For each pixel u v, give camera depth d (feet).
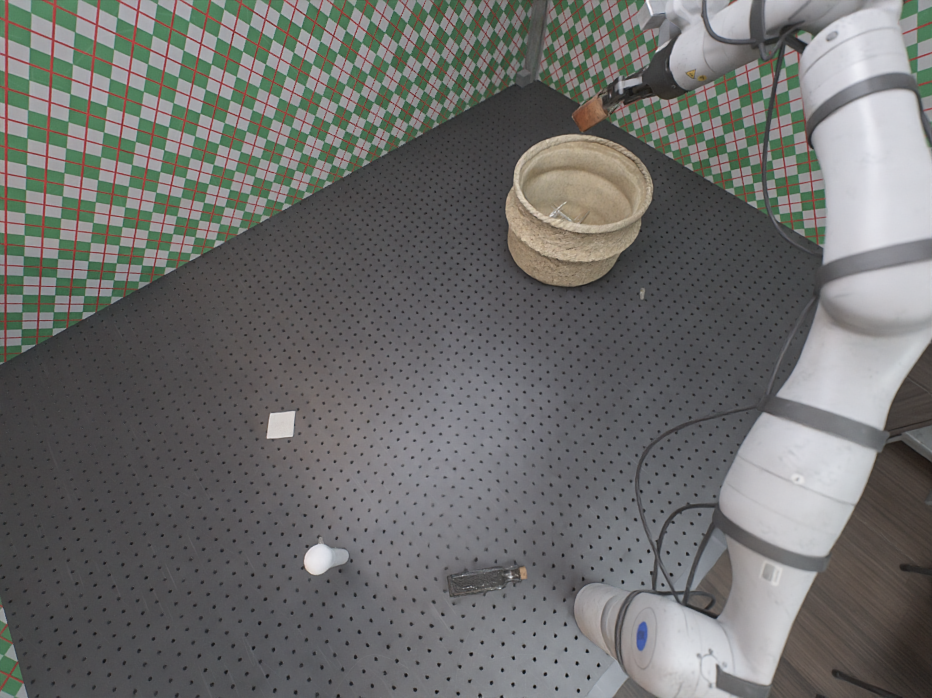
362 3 2.891
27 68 2.056
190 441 2.663
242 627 2.184
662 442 2.616
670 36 1.813
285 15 2.633
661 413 2.707
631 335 2.987
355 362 2.915
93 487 2.535
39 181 2.390
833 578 4.696
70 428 2.715
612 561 2.305
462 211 3.595
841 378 1.182
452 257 3.353
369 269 3.307
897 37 1.101
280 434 2.663
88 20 2.081
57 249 2.688
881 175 1.033
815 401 1.184
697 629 1.287
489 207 3.614
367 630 2.170
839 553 4.814
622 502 2.451
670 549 2.329
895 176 1.015
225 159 3.004
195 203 3.080
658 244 3.387
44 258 2.674
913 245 0.962
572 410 2.755
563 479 2.518
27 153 2.273
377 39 3.140
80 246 2.766
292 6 2.624
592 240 2.658
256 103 2.881
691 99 3.439
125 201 2.759
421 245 3.419
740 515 1.206
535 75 4.459
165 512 2.461
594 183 3.200
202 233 3.282
